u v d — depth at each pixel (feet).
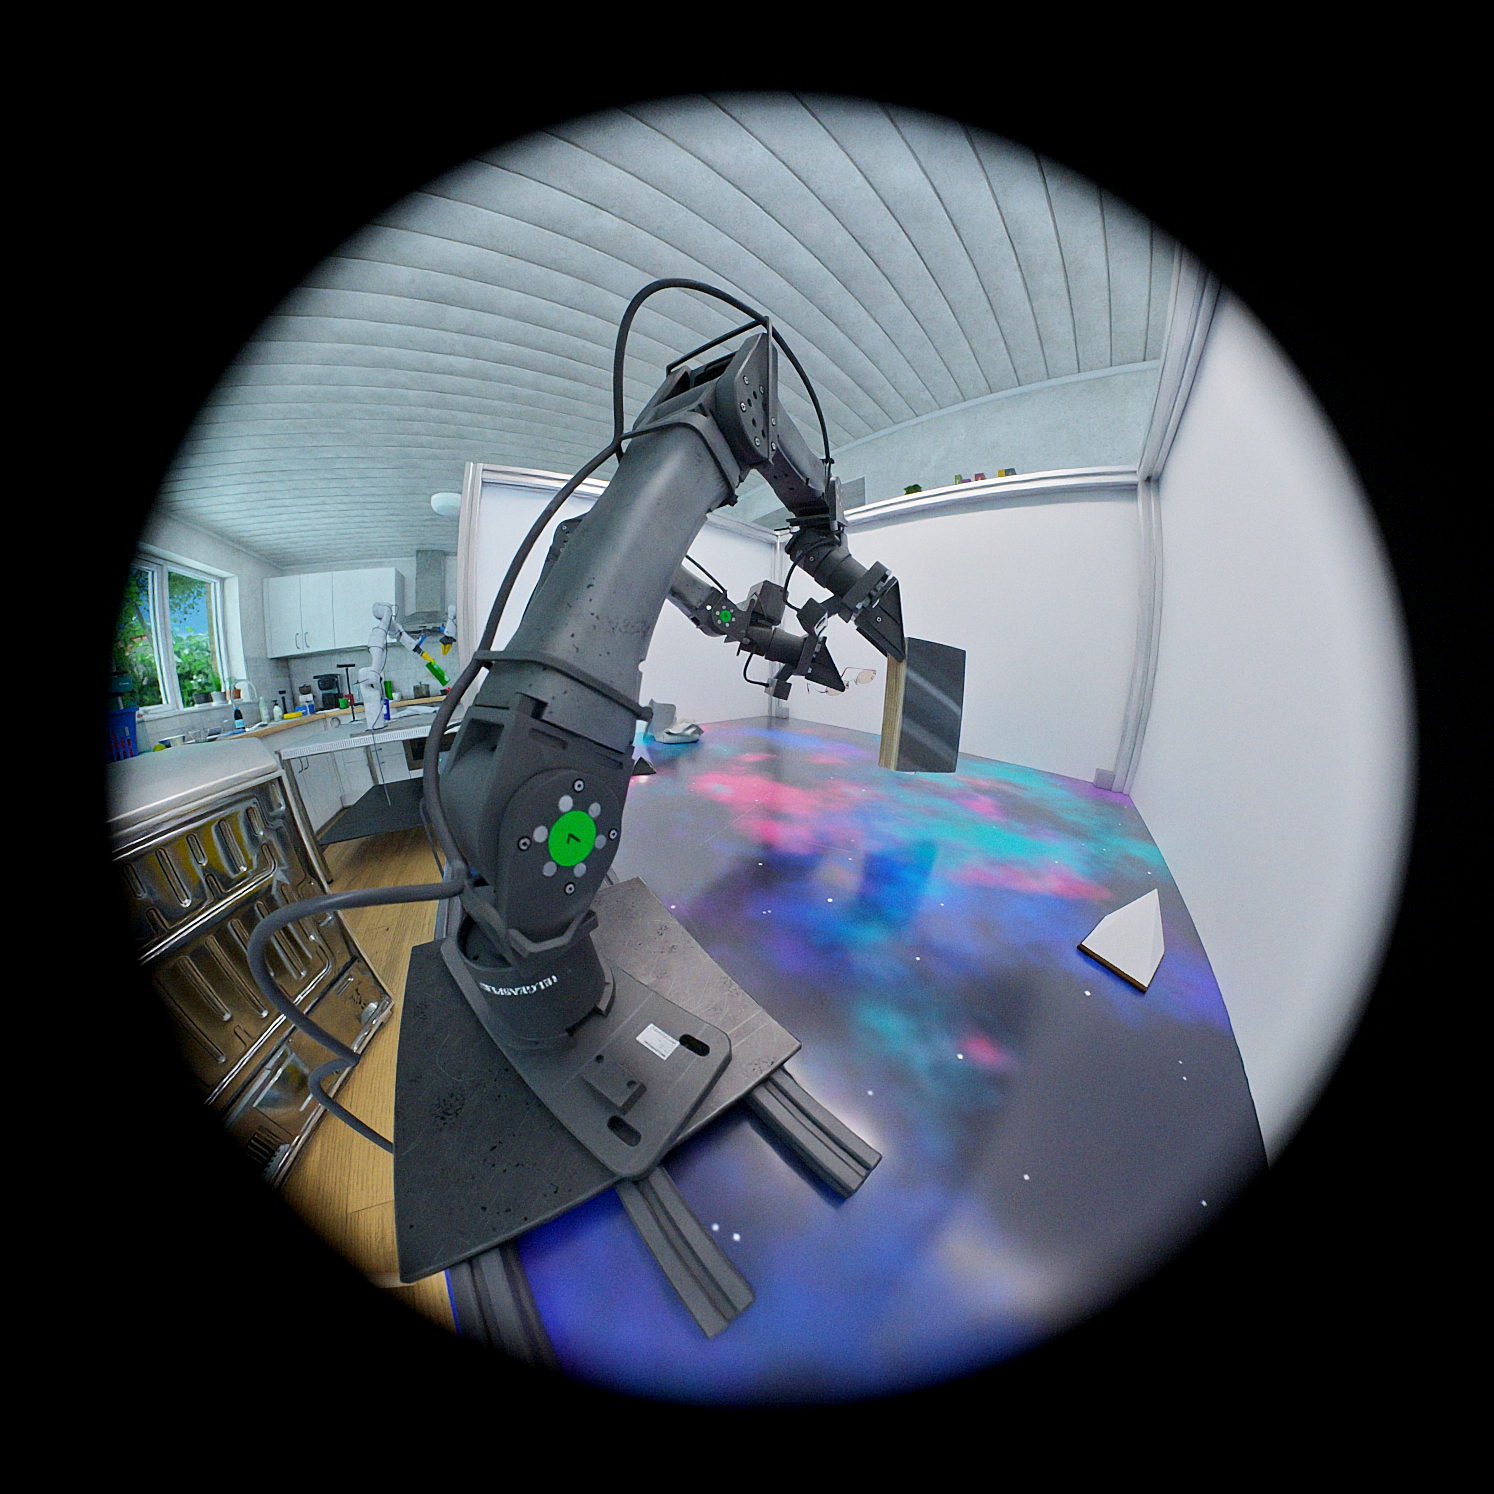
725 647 3.586
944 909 0.830
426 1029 0.316
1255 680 0.426
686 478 0.457
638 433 0.442
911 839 1.237
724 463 0.507
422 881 4.077
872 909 0.858
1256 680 0.421
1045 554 1.790
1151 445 0.797
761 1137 0.322
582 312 1.743
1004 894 0.857
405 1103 0.200
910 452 3.850
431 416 2.426
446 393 2.176
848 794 1.705
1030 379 2.185
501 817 0.290
